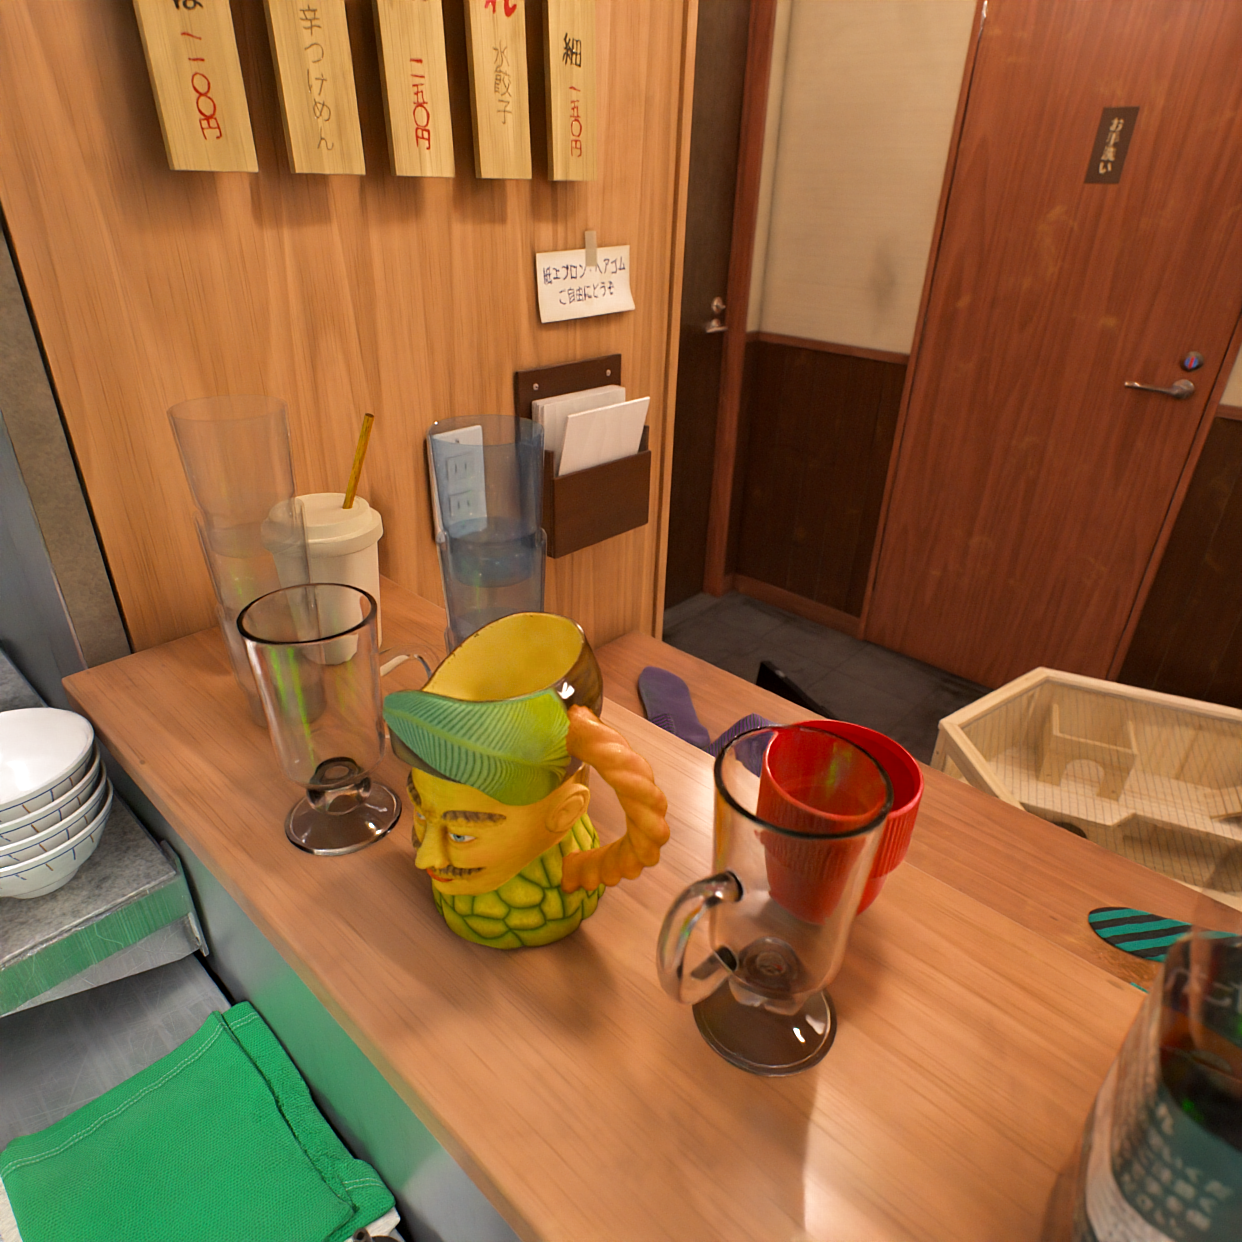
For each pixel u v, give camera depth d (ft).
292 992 1.870
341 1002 1.376
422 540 2.969
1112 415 7.078
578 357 3.219
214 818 1.746
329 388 2.509
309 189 2.267
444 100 2.344
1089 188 6.647
